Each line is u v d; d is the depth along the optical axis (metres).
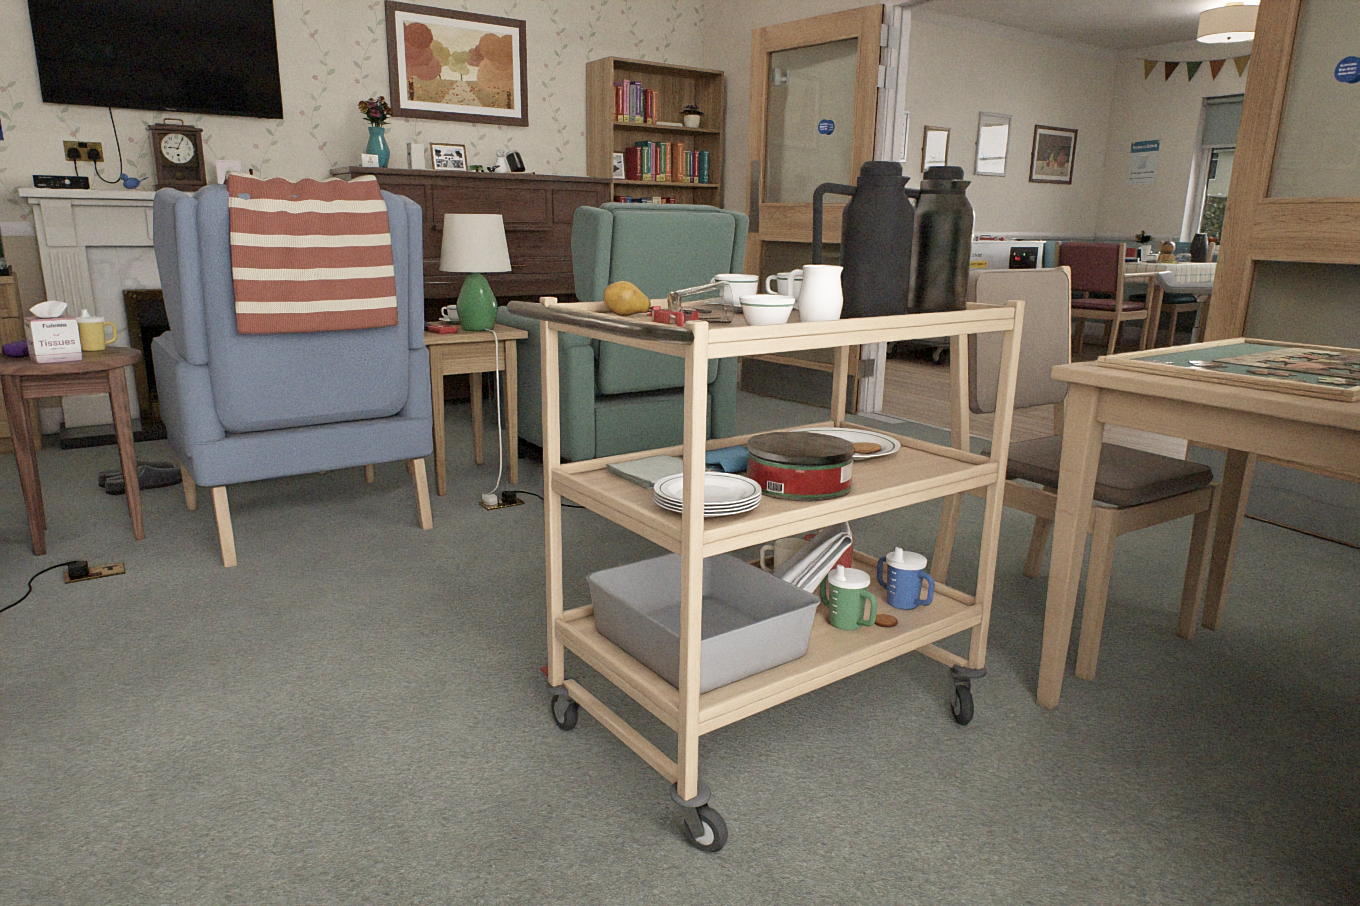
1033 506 2.111
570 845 1.482
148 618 2.288
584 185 5.022
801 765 1.711
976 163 7.329
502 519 3.083
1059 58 7.655
